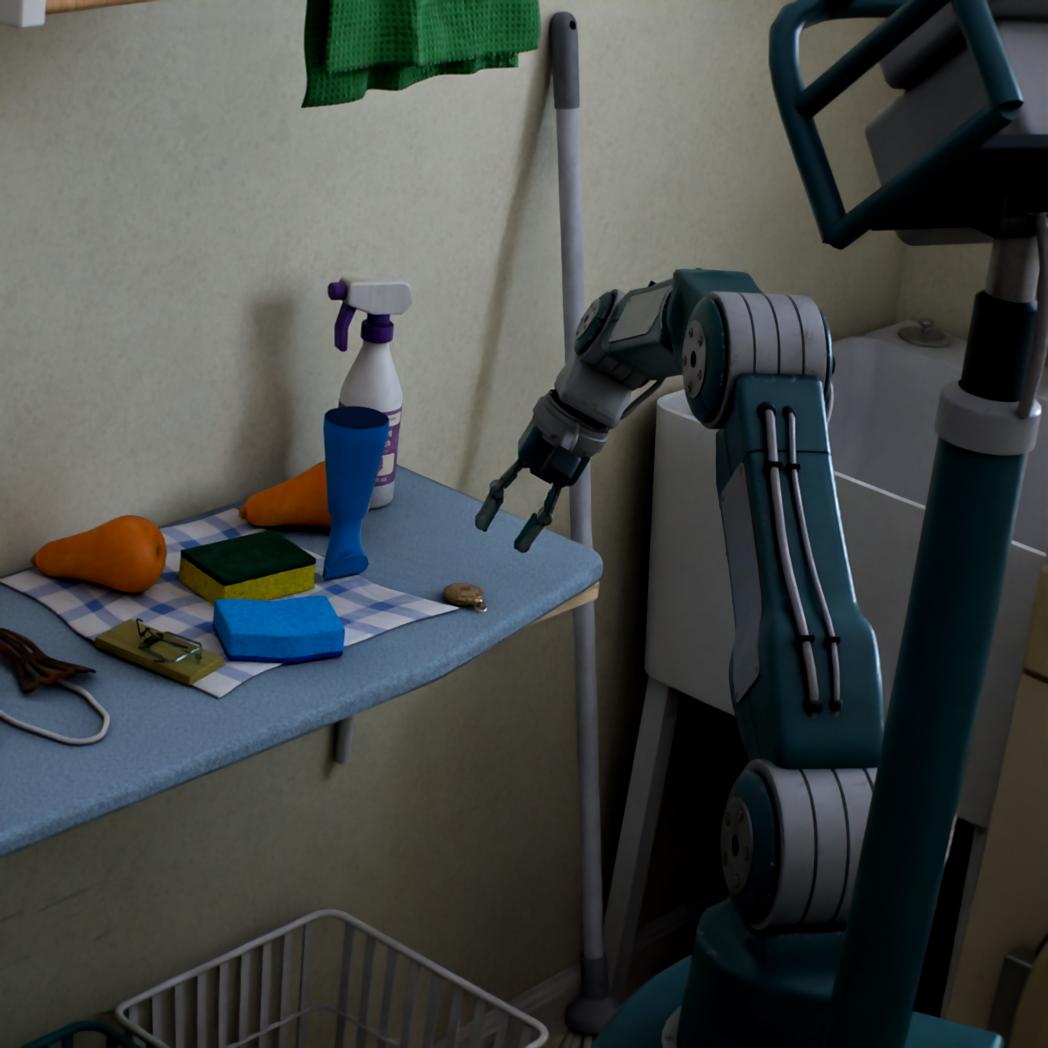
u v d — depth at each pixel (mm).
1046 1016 2414
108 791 1889
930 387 3150
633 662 3097
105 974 2517
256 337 2383
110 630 2111
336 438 2207
